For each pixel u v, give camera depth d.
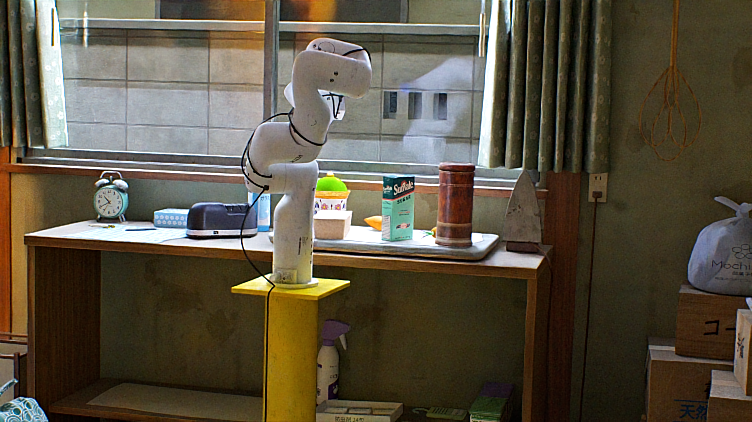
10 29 3.690
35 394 3.397
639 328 3.417
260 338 3.699
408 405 3.606
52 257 3.450
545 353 3.379
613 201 3.398
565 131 3.391
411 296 3.569
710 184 3.330
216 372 3.746
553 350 3.470
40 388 3.423
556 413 3.487
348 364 3.638
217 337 3.733
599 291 3.433
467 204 3.100
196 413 3.423
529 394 3.049
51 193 3.821
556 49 3.351
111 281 3.801
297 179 2.755
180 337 3.763
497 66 3.354
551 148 3.370
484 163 3.441
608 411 3.462
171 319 3.765
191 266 3.730
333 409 3.453
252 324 3.701
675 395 3.072
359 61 2.608
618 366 3.442
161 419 3.394
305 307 2.781
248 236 3.394
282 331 2.778
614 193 3.395
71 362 3.599
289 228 2.767
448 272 3.048
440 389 3.576
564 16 3.267
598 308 3.439
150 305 3.777
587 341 3.456
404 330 3.585
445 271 3.049
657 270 3.388
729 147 3.307
